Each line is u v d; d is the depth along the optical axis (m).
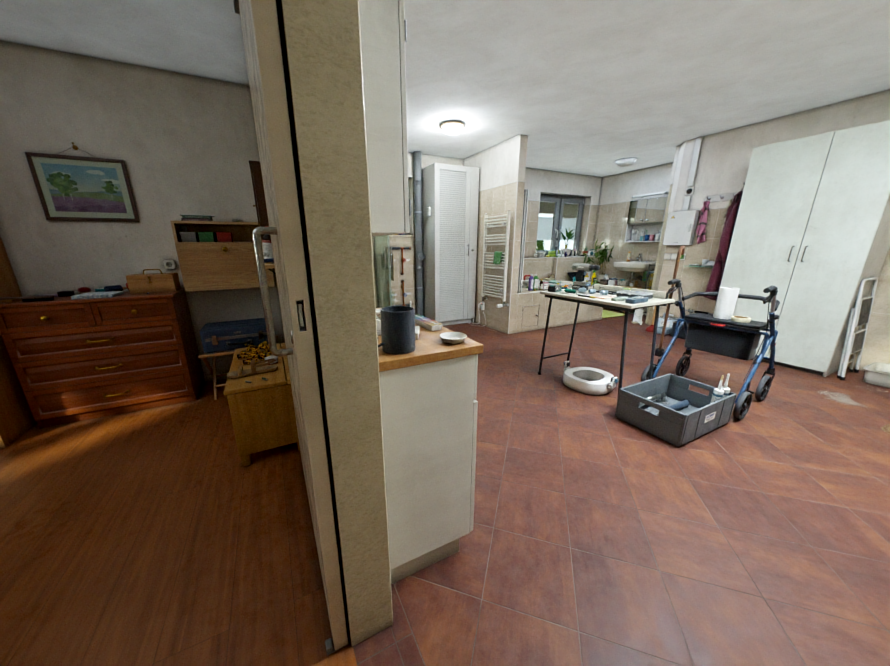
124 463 1.794
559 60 2.221
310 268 0.658
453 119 3.239
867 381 2.726
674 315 4.350
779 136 3.278
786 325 3.025
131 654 0.949
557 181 5.616
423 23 1.840
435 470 1.089
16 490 1.600
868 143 2.496
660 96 2.776
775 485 1.587
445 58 2.185
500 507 1.469
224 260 2.518
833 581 1.135
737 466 1.725
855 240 2.610
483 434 2.039
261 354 2.044
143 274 2.366
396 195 0.920
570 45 2.055
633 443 1.933
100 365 2.196
